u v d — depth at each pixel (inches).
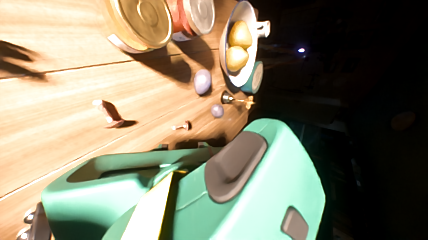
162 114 12.23
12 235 6.81
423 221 41.02
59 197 2.59
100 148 8.89
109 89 8.25
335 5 91.90
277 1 95.41
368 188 67.57
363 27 89.27
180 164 3.73
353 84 107.83
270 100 147.26
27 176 6.59
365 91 105.50
